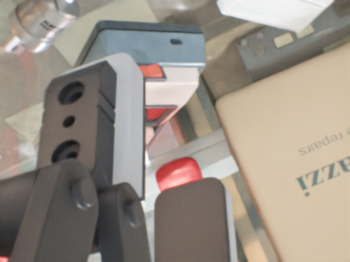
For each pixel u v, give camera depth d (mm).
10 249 115
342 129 544
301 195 529
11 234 111
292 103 562
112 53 426
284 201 530
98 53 433
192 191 199
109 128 143
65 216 106
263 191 536
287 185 535
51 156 138
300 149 544
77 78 149
